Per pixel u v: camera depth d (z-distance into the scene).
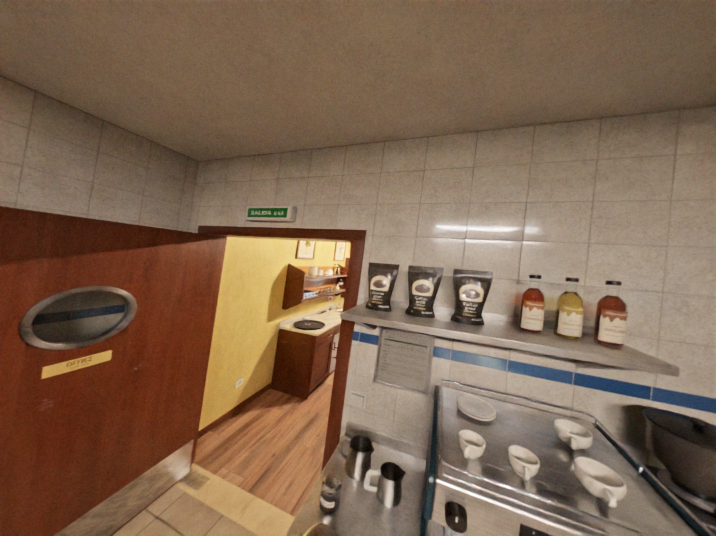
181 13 0.595
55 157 1.019
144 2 0.575
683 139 0.782
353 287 1.130
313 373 2.450
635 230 0.807
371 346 1.092
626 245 0.812
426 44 0.629
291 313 2.799
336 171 1.222
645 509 0.486
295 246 2.724
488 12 0.540
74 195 1.083
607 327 0.684
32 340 0.869
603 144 0.854
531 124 0.934
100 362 1.056
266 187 1.373
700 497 0.581
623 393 0.787
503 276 0.931
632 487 0.536
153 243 1.196
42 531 0.948
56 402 0.944
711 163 0.756
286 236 1.288
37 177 0.981
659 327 0.770
